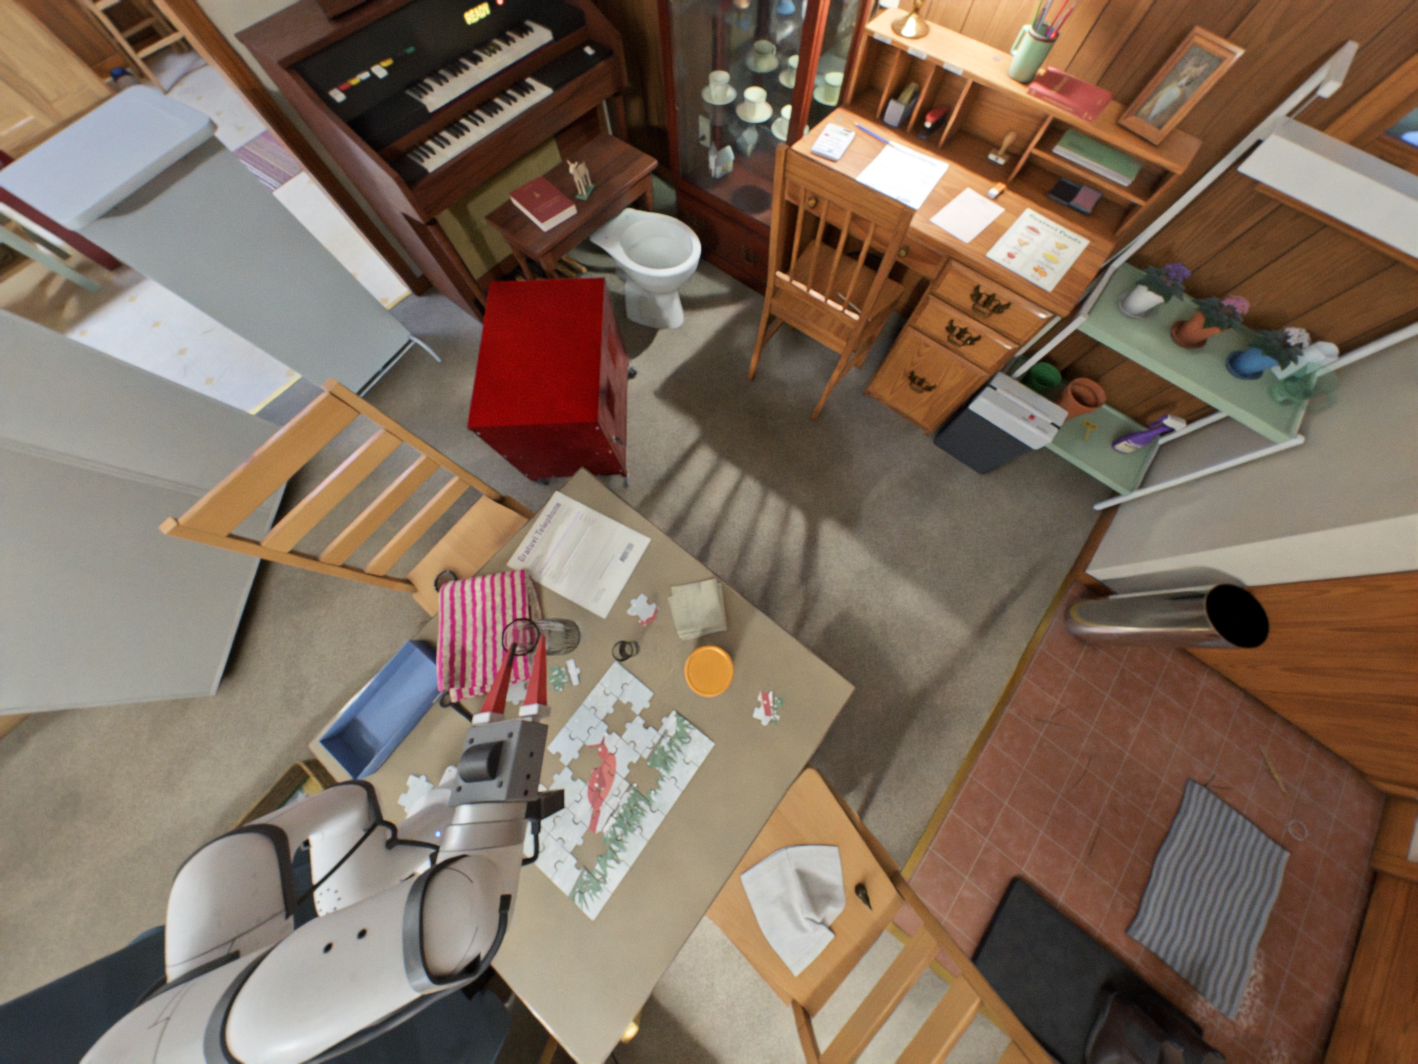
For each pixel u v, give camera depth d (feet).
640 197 7.323
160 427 4.194
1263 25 2.777
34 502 3.401
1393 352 3.417
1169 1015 3.698
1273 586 3.566
